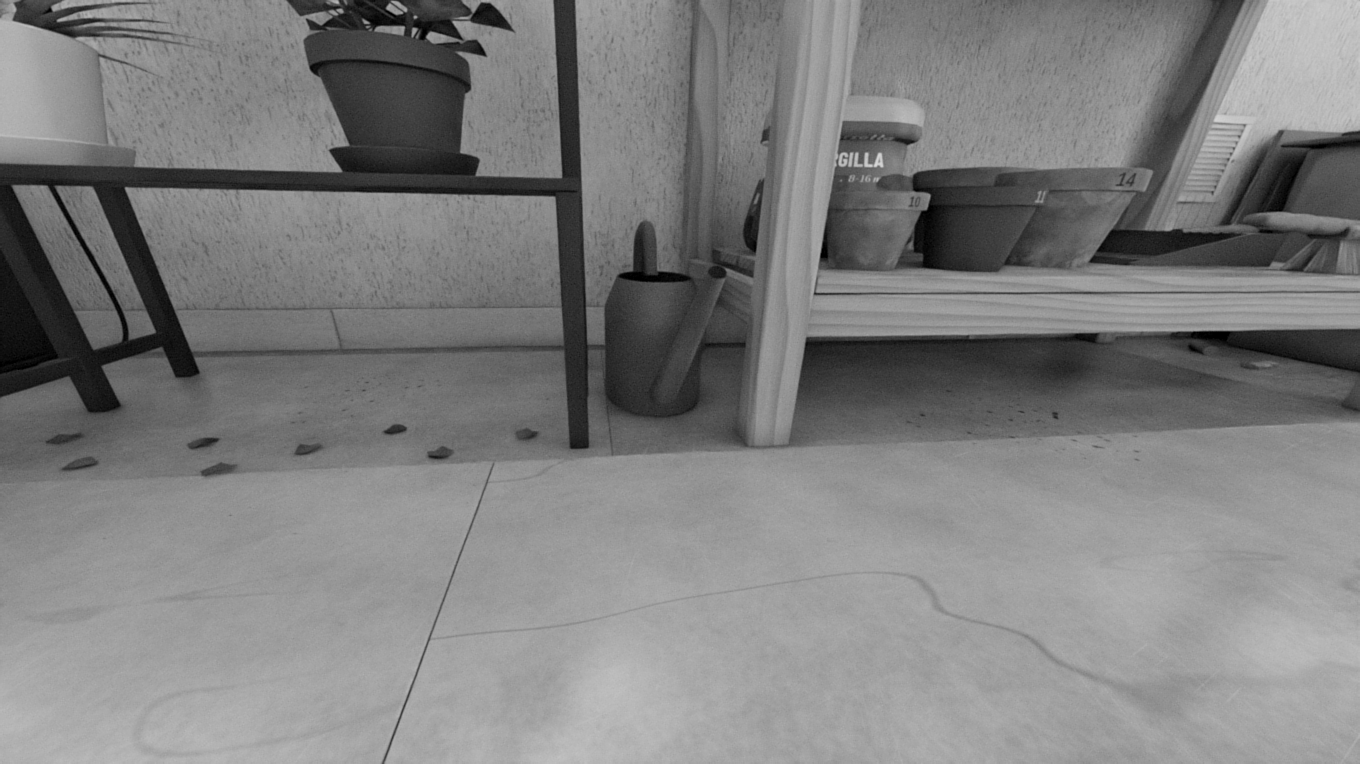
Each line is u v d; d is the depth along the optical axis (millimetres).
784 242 412
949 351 876
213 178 354
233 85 662
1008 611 295
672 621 283
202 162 695
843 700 239
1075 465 473
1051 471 461
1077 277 465
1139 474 458
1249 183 915
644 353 537
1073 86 801
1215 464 480
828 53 356
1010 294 466
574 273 413
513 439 507
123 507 381
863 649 267
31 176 340
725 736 221
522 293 831
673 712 231
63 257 723
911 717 231
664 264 841
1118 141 849
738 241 840
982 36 752
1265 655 268
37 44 344
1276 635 281
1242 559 344
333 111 689
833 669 255
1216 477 455
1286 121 872
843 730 225
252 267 761
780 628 280
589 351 836
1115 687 248
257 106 675
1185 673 256
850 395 650
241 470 438
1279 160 872
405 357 784
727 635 275
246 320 782
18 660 252
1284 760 215
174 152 686
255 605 290
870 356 835
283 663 253
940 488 429
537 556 335
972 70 771
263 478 426
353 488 413
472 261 799
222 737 217
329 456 466
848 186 602
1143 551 351
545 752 213
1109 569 332
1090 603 302
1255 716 234
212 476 428
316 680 244
